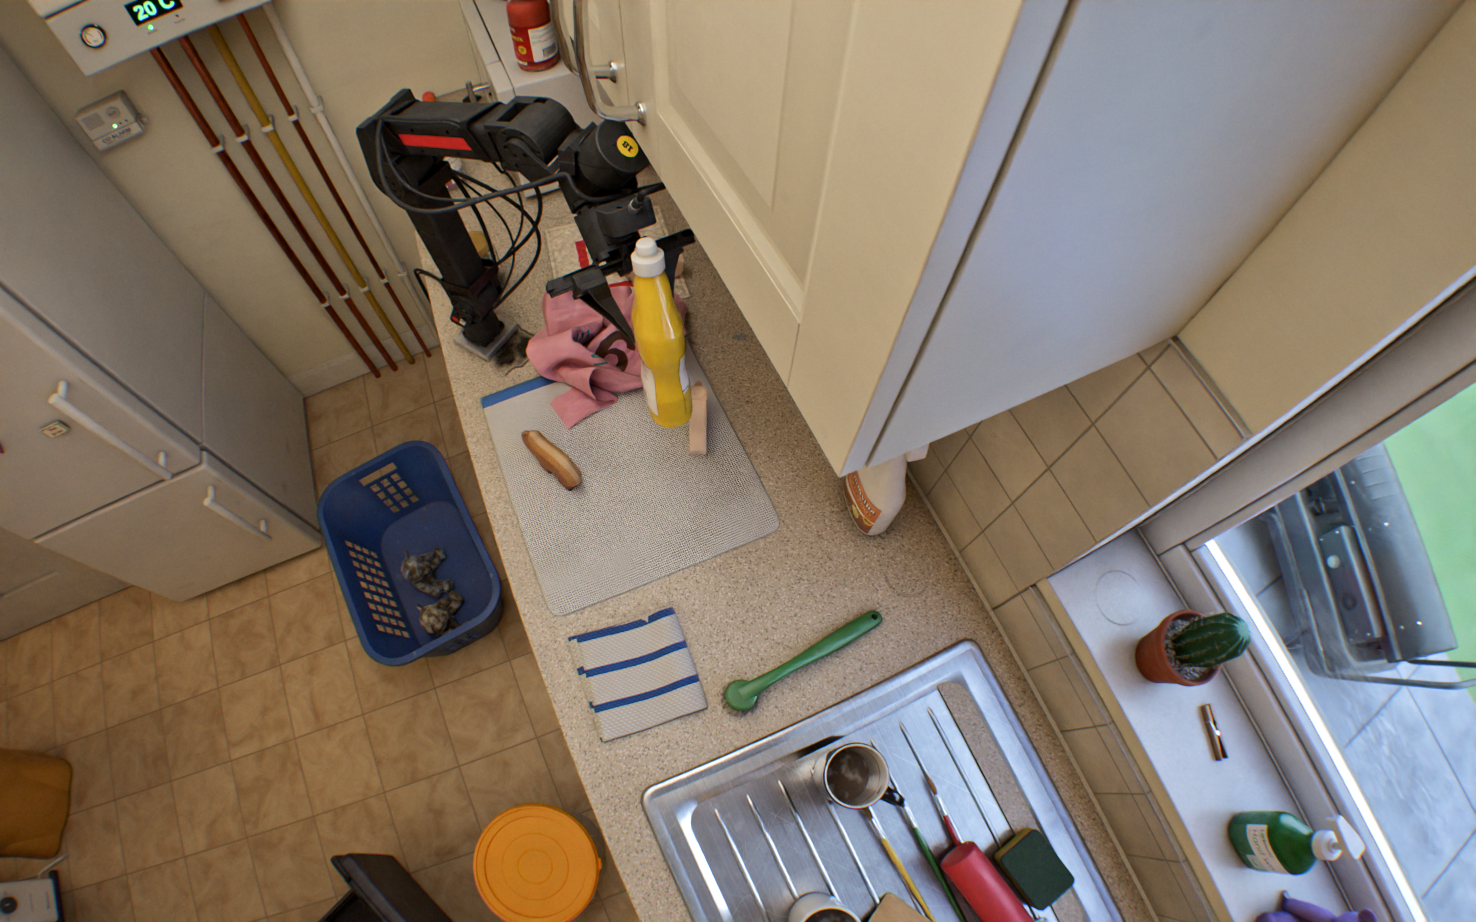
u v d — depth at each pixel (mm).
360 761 1576
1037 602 780
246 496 1456
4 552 1354
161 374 1213
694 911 717
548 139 613
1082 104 178
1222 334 423
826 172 270
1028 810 776
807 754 817
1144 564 771
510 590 1816
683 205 484
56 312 899
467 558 1850
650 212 595
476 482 1964
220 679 1646
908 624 895
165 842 1418
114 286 1102
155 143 1173
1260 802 629
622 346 1048
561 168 620
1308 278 342
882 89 206
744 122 325
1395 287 289
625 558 929
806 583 920
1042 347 350
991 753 813
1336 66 209
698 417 975
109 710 1570
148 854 1396
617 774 796
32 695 1560
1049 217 231
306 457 1913
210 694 1624
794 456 1010
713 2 296
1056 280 282
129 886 1347
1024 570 786
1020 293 278
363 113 1388
